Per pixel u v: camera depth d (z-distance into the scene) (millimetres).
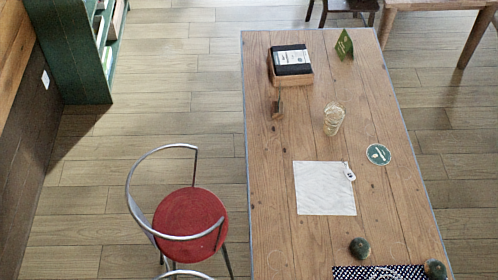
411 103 3496
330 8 3562
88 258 2786
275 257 1771
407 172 1996
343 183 1968
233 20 4142
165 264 2494
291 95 2285
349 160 2043
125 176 3143
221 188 3070
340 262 1754
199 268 2735
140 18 4185
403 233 1822
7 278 2596
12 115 2701
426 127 3352
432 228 1833
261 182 1979
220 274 2710
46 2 2860
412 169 2005
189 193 2258
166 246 2089
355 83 2327
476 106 3465
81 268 2749
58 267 2755
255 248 1796
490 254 2753
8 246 2616
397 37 3959
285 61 2307
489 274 2679
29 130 2924
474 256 2747
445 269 1686
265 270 1741
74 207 3003
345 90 2299
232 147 3275
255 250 1791
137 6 4295
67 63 3235
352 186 1959
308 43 2518
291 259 1765
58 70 3284
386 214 1875
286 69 2273
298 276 1724
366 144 2092
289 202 1917
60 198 3047
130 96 3597
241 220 2922
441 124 3366
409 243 1796
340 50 2435
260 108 2237
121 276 2714
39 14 2926
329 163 2032
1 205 2548
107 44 3813
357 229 1836
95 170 3178
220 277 2699
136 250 2812
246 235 2859
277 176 1997
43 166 3129
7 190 2620
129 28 4102
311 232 1832
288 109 2229
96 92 3451
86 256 2794
